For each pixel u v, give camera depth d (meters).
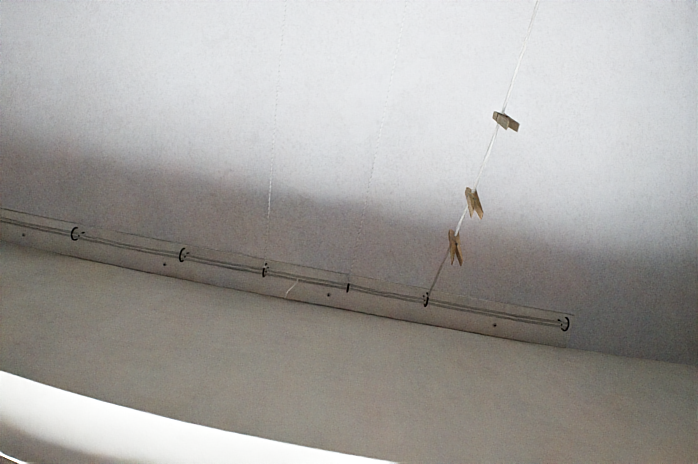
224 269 0.674
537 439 0.365
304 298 0.675
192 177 0.670
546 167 0.649
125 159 0.670
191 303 0.574
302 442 0.308
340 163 0.659
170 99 0.655
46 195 0.683
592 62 0.624
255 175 0.666
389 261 0.677
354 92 0.645
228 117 0.656
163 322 0.487
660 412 0.457
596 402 0.467
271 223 0.675
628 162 0.642
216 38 0.640
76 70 0.653
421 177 0.658
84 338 0.401
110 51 0.648
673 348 0.679
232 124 0.657
